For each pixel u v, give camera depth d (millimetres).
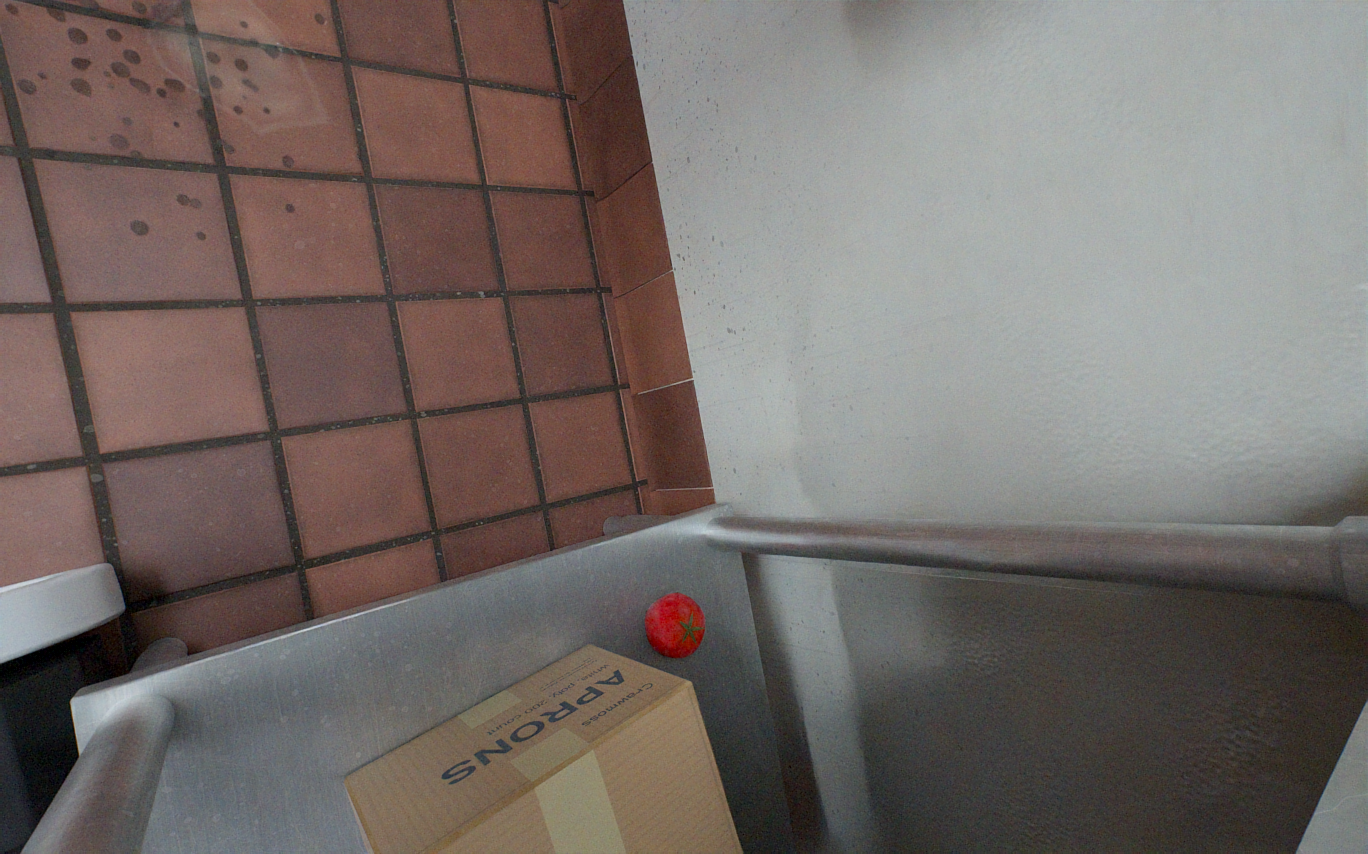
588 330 999
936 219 591
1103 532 425
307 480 761
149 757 364
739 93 761
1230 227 429
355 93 837
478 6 946
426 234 870
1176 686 495
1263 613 446
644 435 1026
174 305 707
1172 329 462
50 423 642
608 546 691
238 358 734
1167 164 450
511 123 958
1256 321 426
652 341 975
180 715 475
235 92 759
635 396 1027
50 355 647
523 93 976
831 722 801
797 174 711
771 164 739
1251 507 443
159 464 684
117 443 667
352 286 810
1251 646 455
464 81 924
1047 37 497
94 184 679
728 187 801
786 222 735
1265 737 458
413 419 839
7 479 622
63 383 650
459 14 928
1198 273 446
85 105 682
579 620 663
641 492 1025
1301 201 402
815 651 805
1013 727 607
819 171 687
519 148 962
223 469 715
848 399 704
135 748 364
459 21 927
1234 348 437
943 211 584
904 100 597
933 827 700
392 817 448
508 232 938
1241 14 412
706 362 888
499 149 943
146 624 667
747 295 804
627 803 477
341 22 836
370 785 501
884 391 665
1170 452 474
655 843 487
